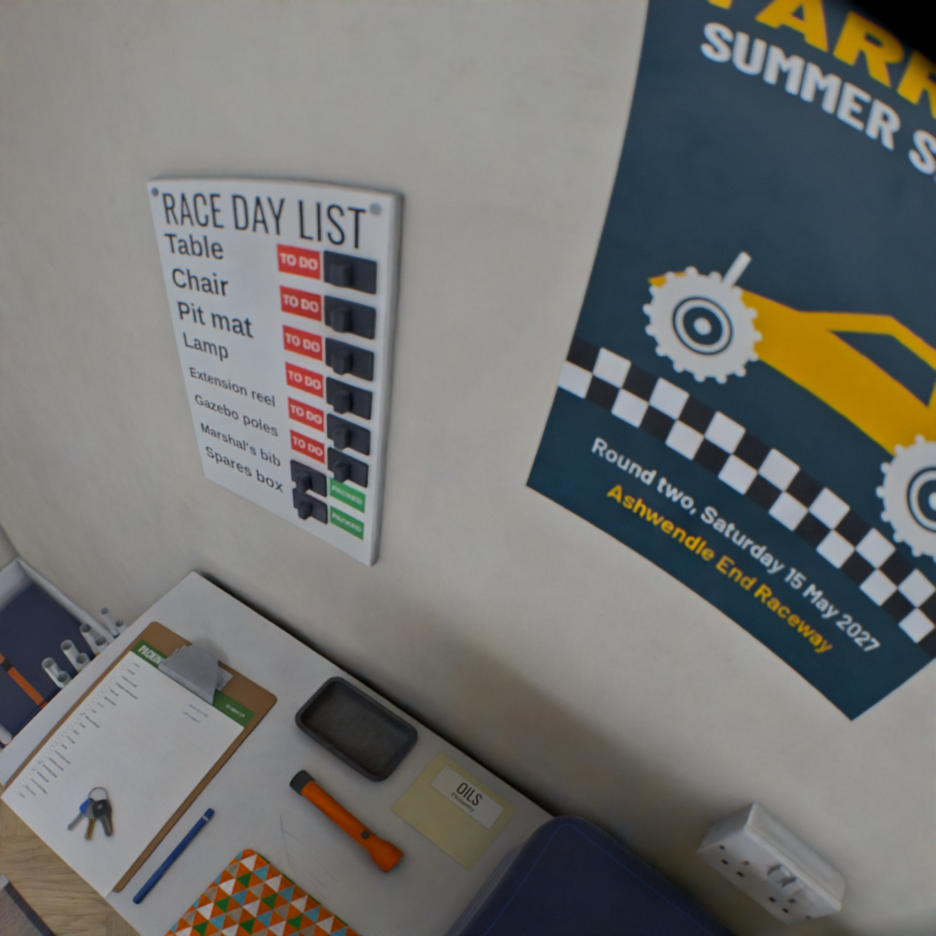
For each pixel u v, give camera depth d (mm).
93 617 1683
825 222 110
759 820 410
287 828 669
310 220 280
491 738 669
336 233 280
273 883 637
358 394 385
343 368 360
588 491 339
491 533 432
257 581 772
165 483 727
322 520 541
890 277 104
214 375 471
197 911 623
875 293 117
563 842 515
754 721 366
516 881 500
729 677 359
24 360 698
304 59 177
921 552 184
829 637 270
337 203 259
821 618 267
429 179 224
